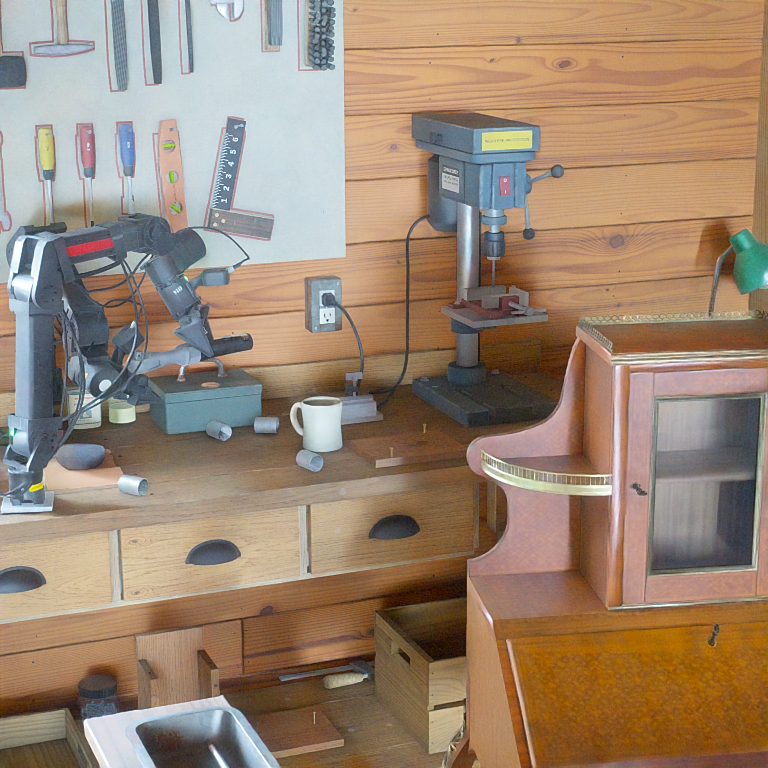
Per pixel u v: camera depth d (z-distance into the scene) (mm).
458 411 3413
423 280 3700
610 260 3867
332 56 3465
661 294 3941
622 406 2420
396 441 3234
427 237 3682
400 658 3509
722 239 3969
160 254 2981
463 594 3929
